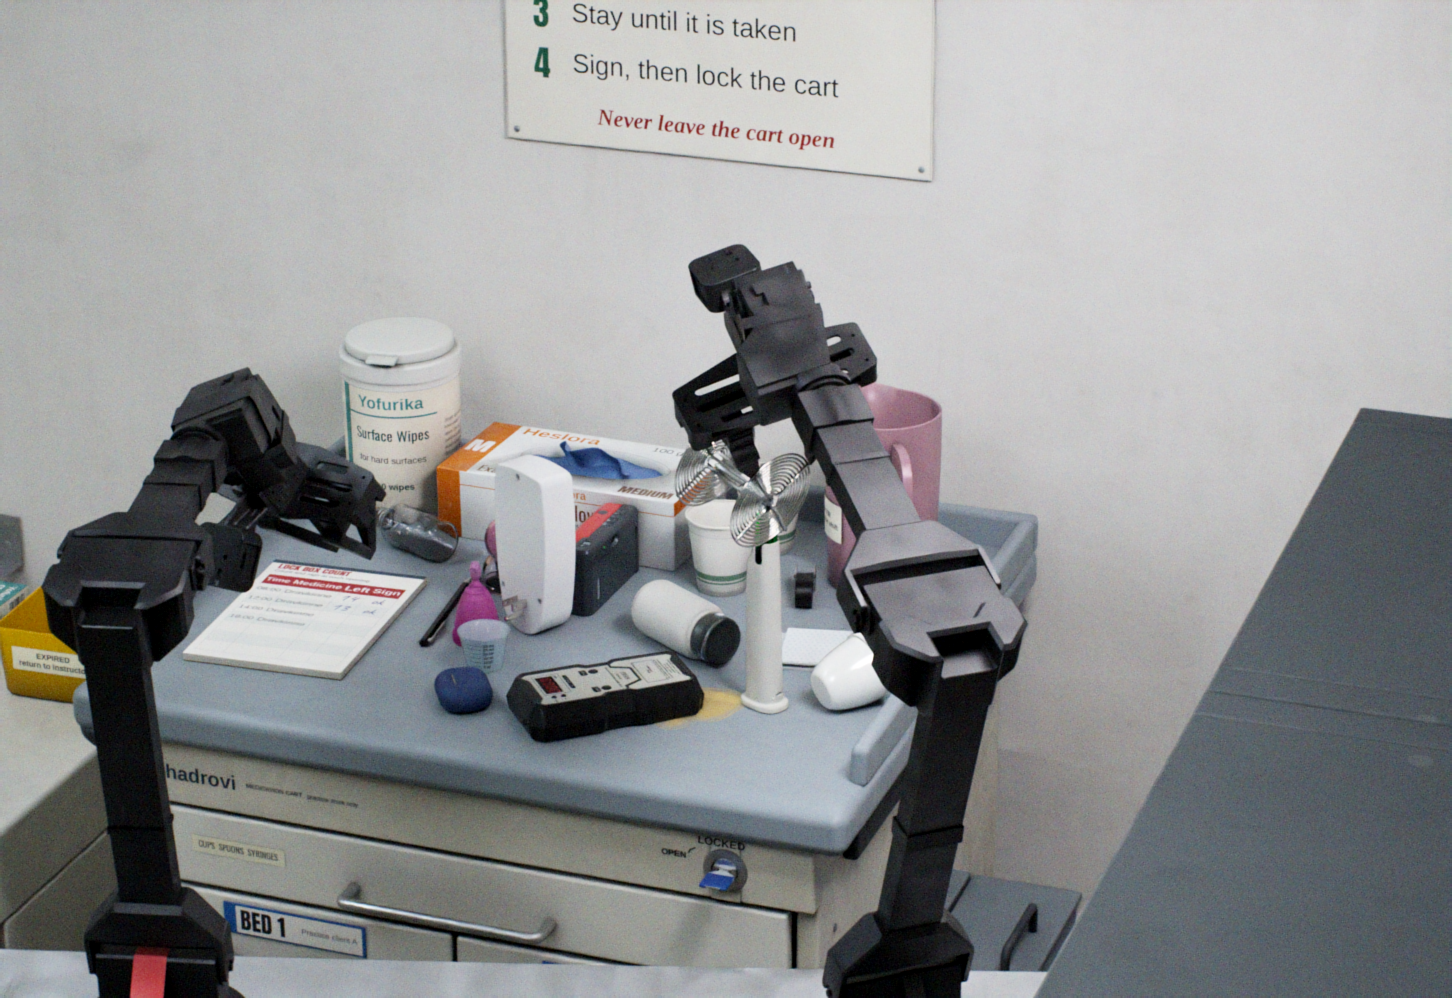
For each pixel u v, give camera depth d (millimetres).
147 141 3554
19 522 3774
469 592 3118
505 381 3508
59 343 3678
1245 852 1160
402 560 3305
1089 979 1086
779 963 2914
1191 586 3330
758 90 3296
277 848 3051
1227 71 3140
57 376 3694
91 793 3381
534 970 2787
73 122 3576
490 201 3443
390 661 3102
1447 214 3115
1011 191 3252
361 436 3366
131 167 3571
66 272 3644
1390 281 3156
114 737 2419
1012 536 3268
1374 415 1524
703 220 3371
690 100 3324
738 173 3341
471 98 3410
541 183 3417
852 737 2960
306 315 3561
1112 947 1104
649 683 2984
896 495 2424
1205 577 3322
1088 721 3418
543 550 3099
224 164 3532
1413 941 1104
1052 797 3461
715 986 2763
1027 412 3325
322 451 2777
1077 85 3194
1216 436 3268
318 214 3515
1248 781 1208
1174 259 3221
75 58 3549
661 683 2984
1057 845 3478
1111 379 3284
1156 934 1111
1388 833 1171
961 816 2412
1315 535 1403
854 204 3311
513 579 3145
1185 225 3205
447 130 3432
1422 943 1103
